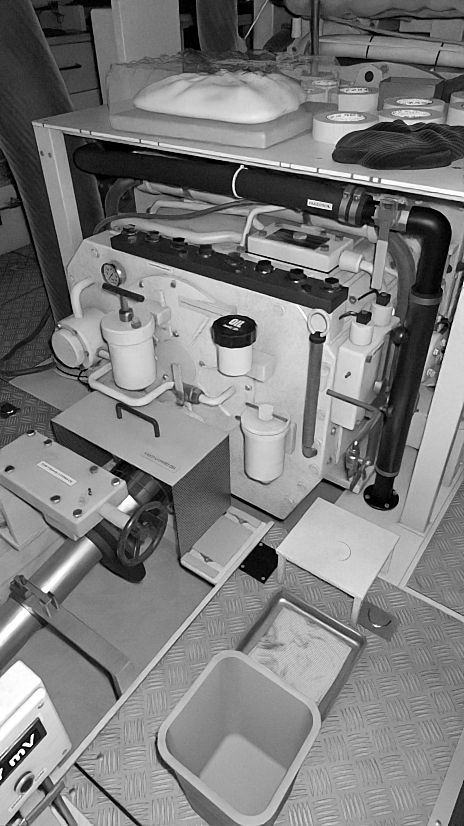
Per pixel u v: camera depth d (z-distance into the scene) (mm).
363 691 1045
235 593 1216
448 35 1935
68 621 1095
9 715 546
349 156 946
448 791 914
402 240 1125
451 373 1062
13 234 2743
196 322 1219
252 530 1353
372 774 937
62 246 1508
